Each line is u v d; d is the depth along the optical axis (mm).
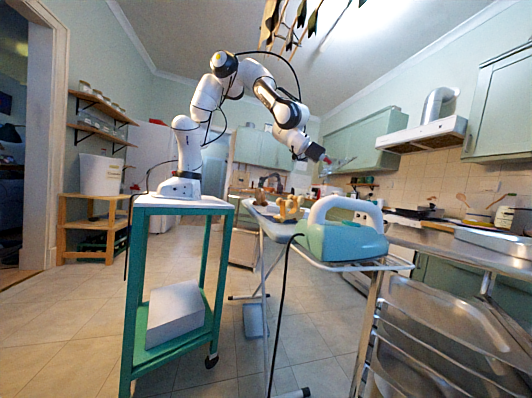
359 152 2032
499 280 798
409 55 1746
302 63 2042
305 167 3521
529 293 723
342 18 1422
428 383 648
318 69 2106
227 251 714
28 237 1226
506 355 395
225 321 1022
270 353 861
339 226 322
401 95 1881
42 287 1097
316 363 842
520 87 942
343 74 2136
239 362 798
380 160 1735
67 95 1268
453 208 1349
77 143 1427
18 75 3350
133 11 1669
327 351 915
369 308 526
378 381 595
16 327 821
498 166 1151
